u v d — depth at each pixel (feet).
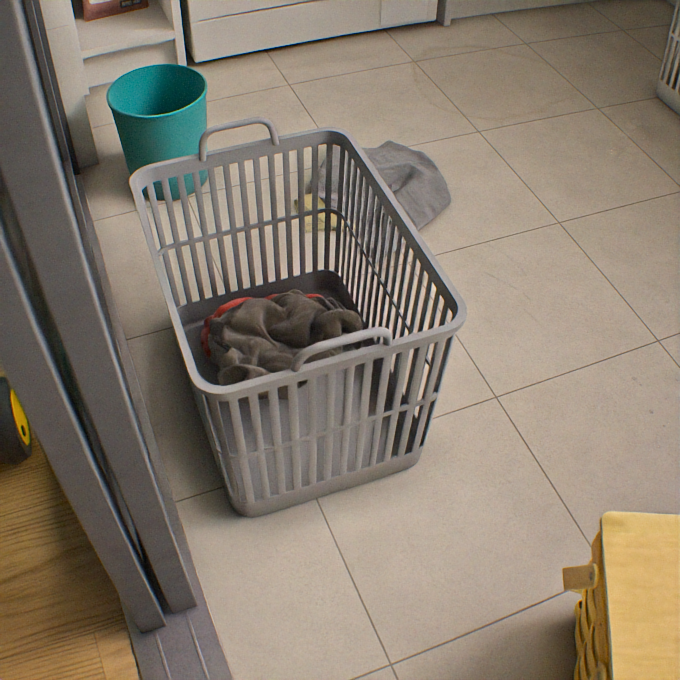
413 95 5.445
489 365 3.870
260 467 2.982
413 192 4.592
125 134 4.293
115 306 4.069
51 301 1.637
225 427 3.589
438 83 5.561
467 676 2.874
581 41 6.084
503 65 5.766
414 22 6.051
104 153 4.958
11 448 3.208
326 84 5.518
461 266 4.321
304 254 3.944
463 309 2.766
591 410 3.700
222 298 3.950
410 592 3.100
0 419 3.164
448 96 5.449
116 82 4.371
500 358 3.900
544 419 3.663
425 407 3.092
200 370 3.800
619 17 6.426
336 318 3.386
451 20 6.228
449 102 5.398
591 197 4.750
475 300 4.155
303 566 3.167
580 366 3.875
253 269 3.890
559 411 3.694
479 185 4.792
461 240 4.459
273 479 3.417
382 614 3.038
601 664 2.282
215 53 5.612
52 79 4.265
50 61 4.180
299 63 5.709
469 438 3.589
